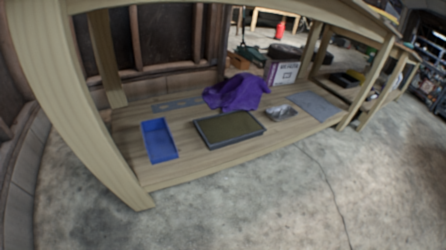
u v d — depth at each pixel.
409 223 0.490
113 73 0.701
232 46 2.671
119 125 0.726
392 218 0.548
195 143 0.691
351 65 2.923
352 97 1.206
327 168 0.855
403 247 0.386
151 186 0.567
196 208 0.643
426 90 1.960
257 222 0.608
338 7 0.372
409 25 2.822
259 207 0.667
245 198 0.701
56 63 0.172
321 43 1.221
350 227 0.557
